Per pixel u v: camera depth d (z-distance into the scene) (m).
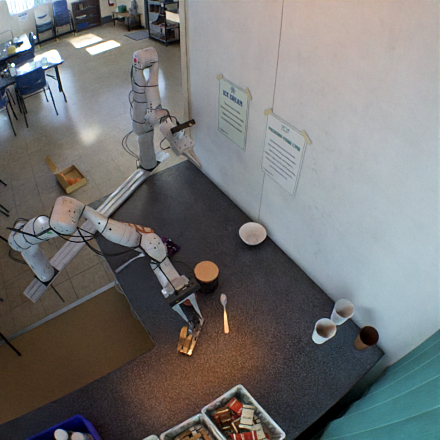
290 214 1.357
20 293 2.191
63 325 2.052
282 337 1.235
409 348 1.027
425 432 0.331
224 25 1.120
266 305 1.334
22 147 3.551
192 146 1.527
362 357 1.159
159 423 0.983
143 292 1.360
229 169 1.625
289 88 1.022
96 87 4.634
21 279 2.279
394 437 0.416
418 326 0.952
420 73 0.611
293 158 1.175
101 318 2.119
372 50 0.692
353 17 0.680
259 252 1.520
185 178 1.860
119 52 5.830
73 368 1.842
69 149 3.473
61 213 0.888
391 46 0.639
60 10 6.788
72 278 2.327
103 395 1.037
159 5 6.017
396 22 0.588
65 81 4.930
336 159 0.999
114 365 1.892
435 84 0.591
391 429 0.452
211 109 1.505
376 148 0.842
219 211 1.691
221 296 1.353
